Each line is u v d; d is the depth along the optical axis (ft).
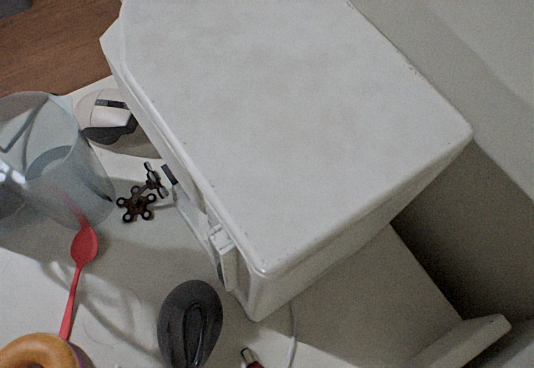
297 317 1.850
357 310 1.873
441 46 1.470
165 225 1.981
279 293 1.233
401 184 0.978
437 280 2.274
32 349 1.637
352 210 0.942
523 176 1.433
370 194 0.959
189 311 1.623
